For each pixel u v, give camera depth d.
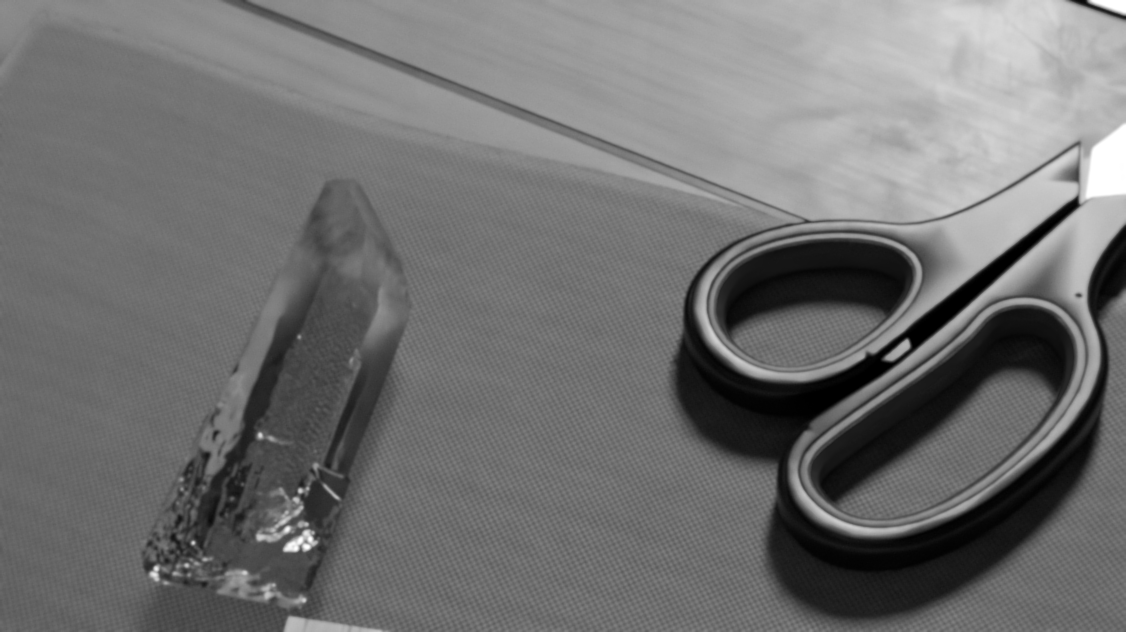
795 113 0.485
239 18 0.508
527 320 0.457
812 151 0.479
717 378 0.438
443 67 0.497
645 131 0.484
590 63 0.496
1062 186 0.456
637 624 0.418
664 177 0.477
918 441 0.437
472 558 0.428
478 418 0.445
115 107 0.494
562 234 0.468
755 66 0.493
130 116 0.492
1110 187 0.460
